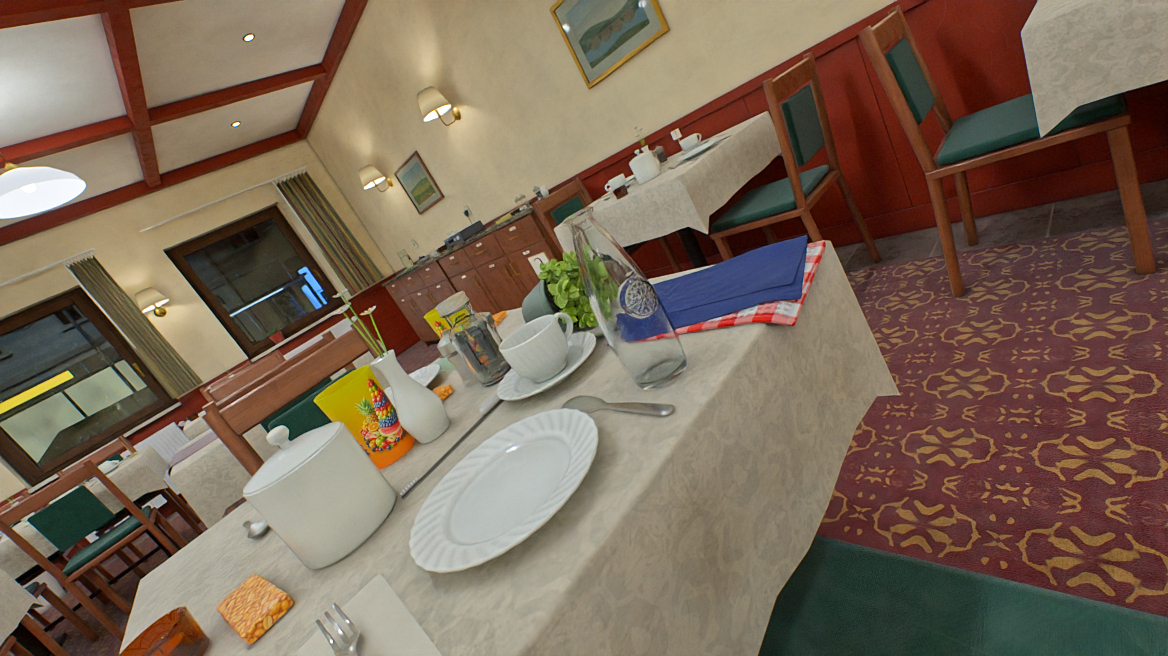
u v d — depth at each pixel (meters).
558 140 3.220
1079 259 1.460
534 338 0.588
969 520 0.964
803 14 1.982
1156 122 1.540
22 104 2.953
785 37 2.067
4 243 4.210
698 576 0.376
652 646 0.341
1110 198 1.644
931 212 2.059
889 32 1.483
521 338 0.664
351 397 0.628
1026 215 1.809
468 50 3.305
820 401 0.526
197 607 0.565
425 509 0.453
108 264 4.630
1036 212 1.794
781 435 0.469
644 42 2.457
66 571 2.513
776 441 0.463
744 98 2.310
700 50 2.321
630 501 0.351
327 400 0.622
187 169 5.024
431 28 3.421
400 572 0.416
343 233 5.772
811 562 0.539
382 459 0.655
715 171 1.935
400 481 0.590
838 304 0.574
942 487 1.051
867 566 0.505
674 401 0.436
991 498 0.980
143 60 3.167
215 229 5.241
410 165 4.585
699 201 1.847
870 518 1.072
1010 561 0.868
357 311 5.953
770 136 2.227
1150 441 0.925
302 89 4.818
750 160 2.102
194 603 0.580
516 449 0.489
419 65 3.724
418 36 3.553
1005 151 1.322
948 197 2.001
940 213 1.494
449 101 3.726
